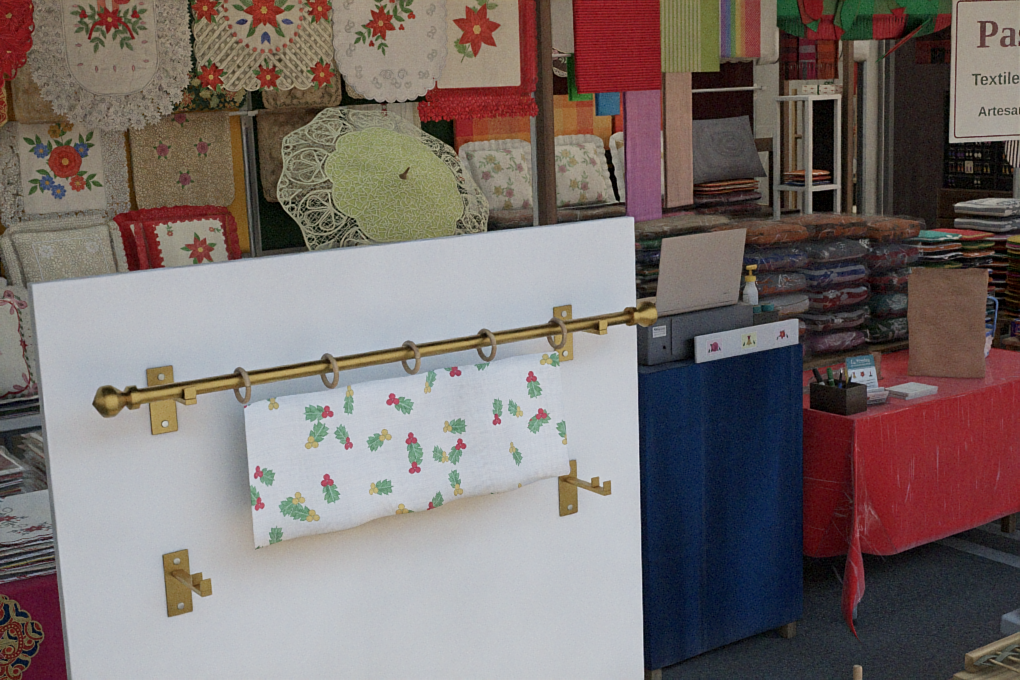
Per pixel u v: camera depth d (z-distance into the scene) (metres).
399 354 1.518
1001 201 5.884
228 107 5.553
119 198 5.404
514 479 1.614
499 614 1.739
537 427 1.653
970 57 3.480
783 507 4.352
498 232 1.665
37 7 3.220
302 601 1.576
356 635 1.623
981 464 4.660
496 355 1.685
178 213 5.341
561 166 6.379
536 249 1.699
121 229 5.316
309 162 5.449
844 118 6.895
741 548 4.275
